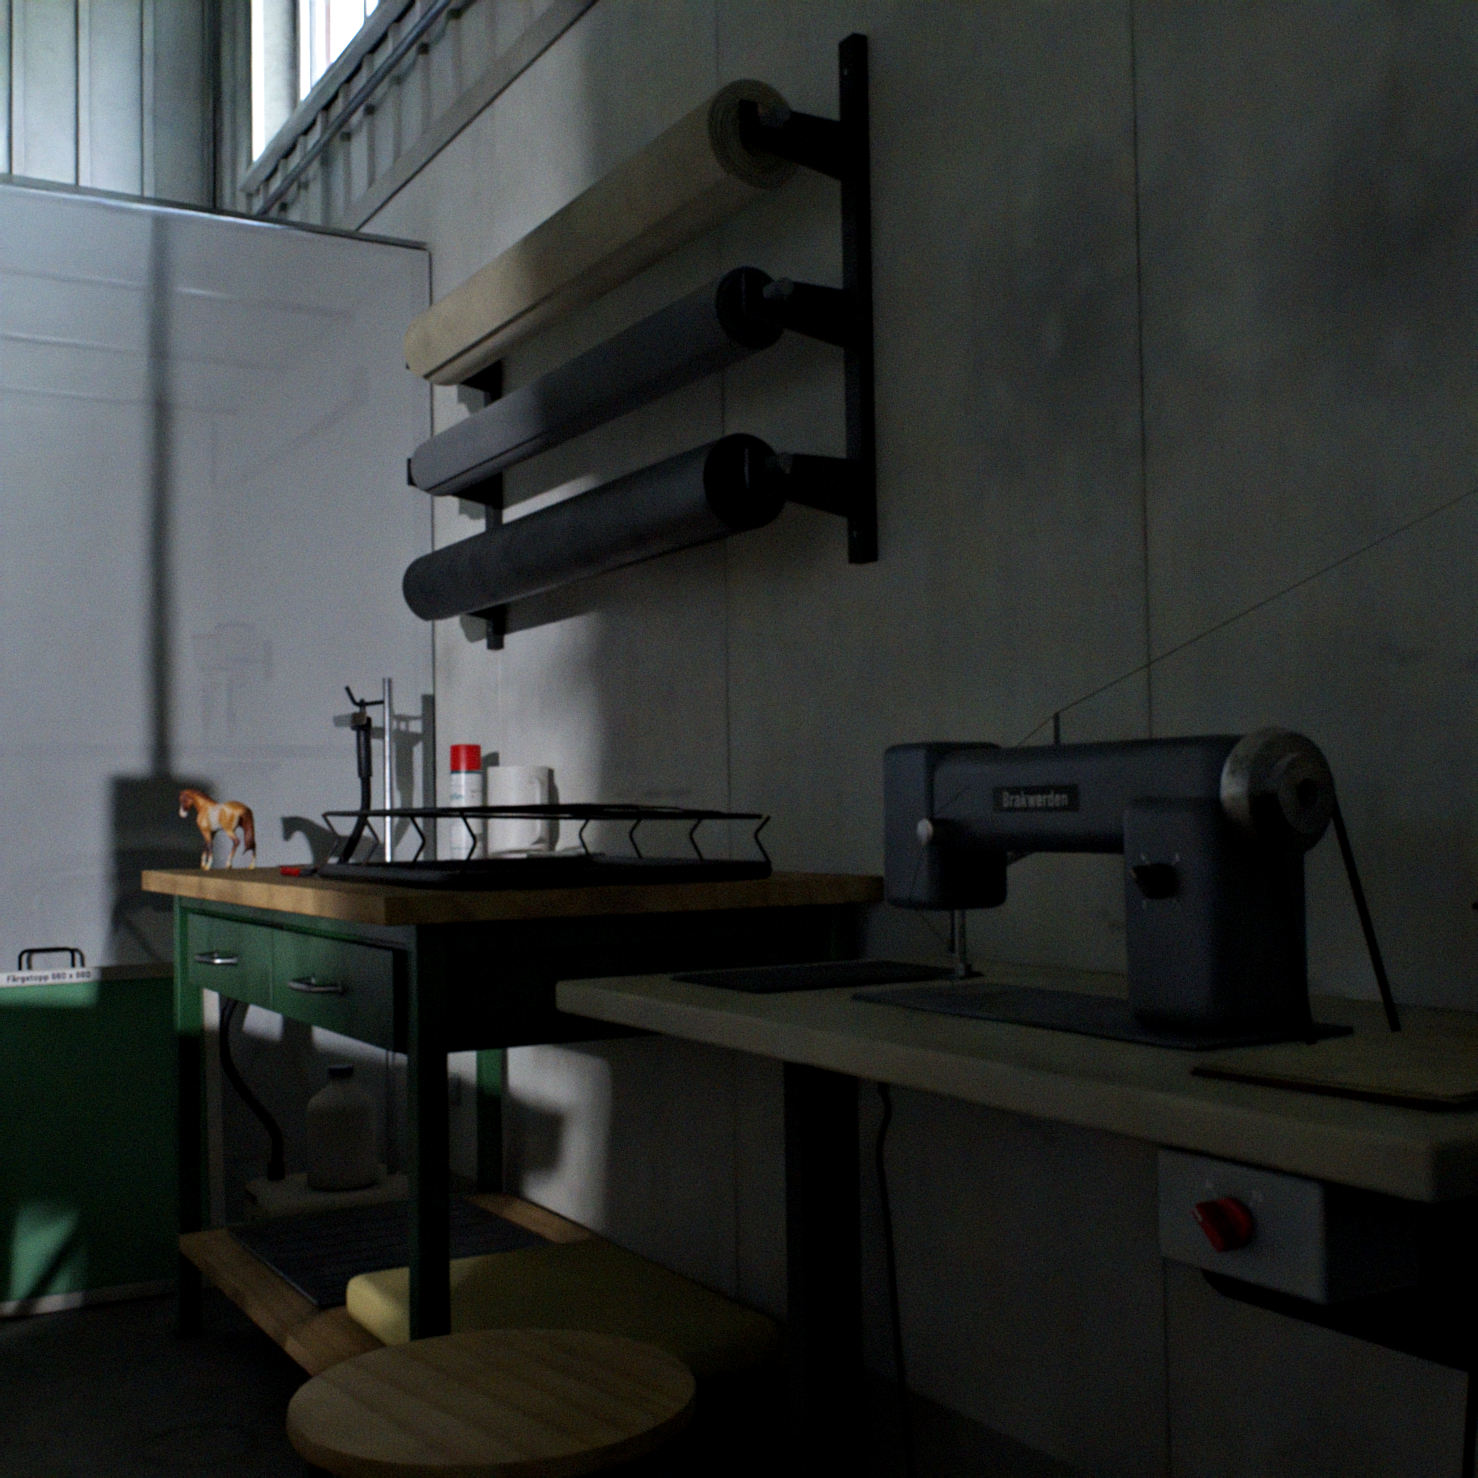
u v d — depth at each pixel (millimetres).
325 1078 3758
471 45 3817
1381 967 1403
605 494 2673
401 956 2123
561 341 3349
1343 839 1388
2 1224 3330
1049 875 2100
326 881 2535
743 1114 2732
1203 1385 1876
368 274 3887
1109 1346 2004
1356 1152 1012
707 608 2841
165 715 3622
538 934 2172
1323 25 1743
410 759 3894
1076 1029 1461
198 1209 3202
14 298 3505
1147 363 1958
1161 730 1936
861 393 2415
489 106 3676
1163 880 1403
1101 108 2026
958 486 2260
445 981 2102
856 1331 2382
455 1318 2380
